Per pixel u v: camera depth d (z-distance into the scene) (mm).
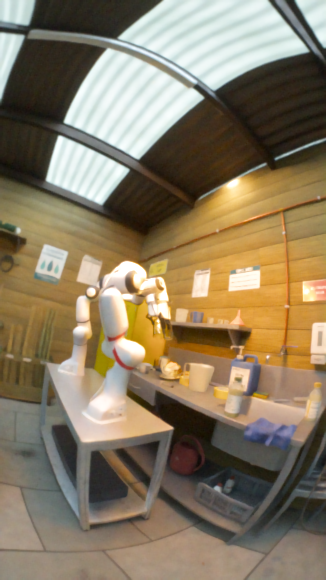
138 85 1043
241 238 1679
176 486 845
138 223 3256
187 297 2065
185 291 2118
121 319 828
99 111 1333
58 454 959
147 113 1368
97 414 705
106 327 833
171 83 1021
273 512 500
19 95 873
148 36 473
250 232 1609
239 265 1627
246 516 426
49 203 2436
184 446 1197
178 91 1080
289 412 837
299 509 399
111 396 784
